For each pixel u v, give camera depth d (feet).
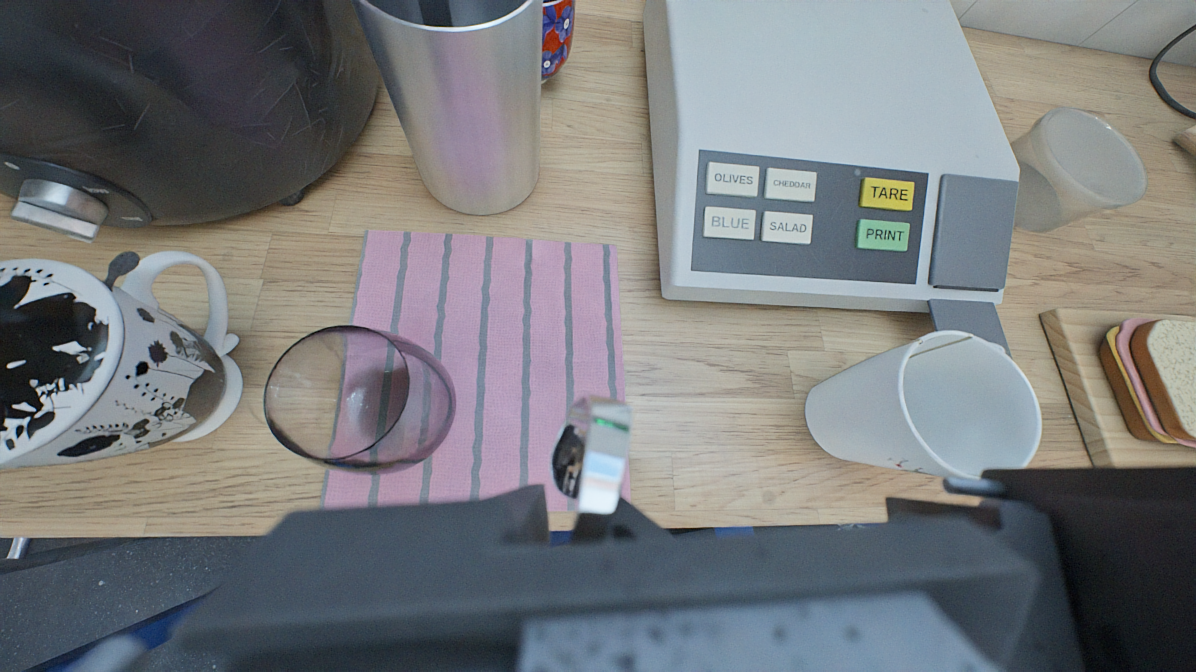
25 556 0.995
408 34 0.601
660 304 1.048
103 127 0.649
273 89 0.766
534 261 1.034
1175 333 1.039
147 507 0.774
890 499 0.372
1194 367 1.012
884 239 0.970
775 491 0.938
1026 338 1.165
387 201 1.040
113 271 0.578
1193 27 1.526
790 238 0.943
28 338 0.516
